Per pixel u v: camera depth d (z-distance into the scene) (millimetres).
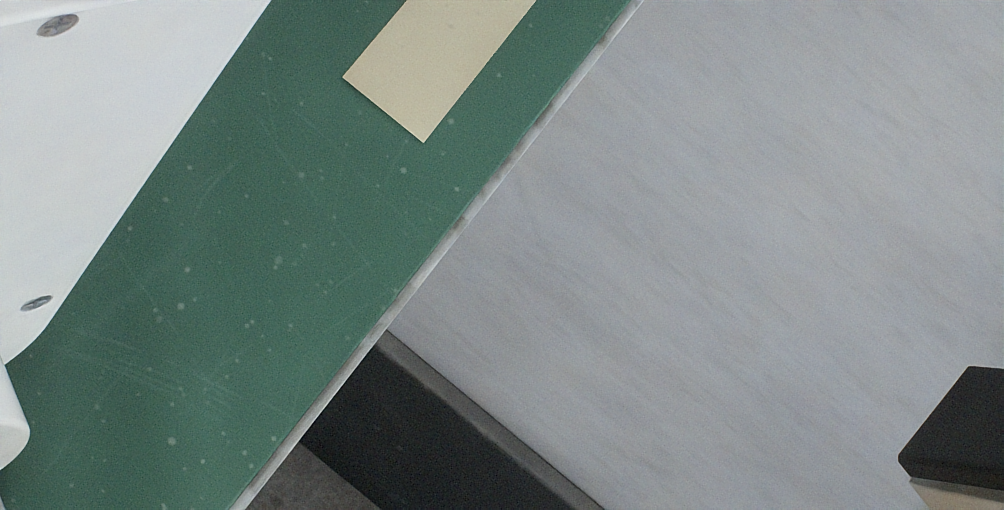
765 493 1141
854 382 1060
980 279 983
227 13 291
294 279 422
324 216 429
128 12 279
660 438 1153
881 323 1028
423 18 456
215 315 412
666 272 1075
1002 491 151
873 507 1108
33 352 395
